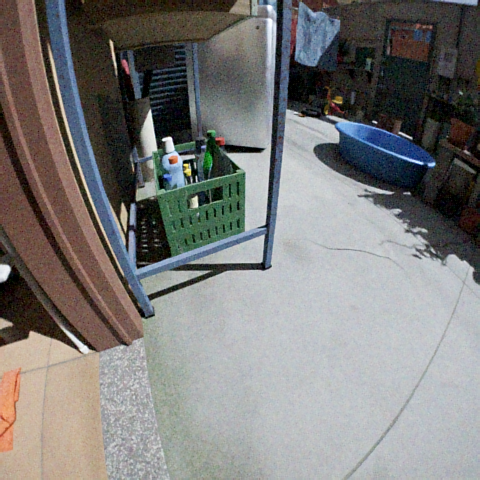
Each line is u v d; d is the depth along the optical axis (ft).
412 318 1.656
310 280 2.127
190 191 1.957
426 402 1.047
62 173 0.769
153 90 5.791
